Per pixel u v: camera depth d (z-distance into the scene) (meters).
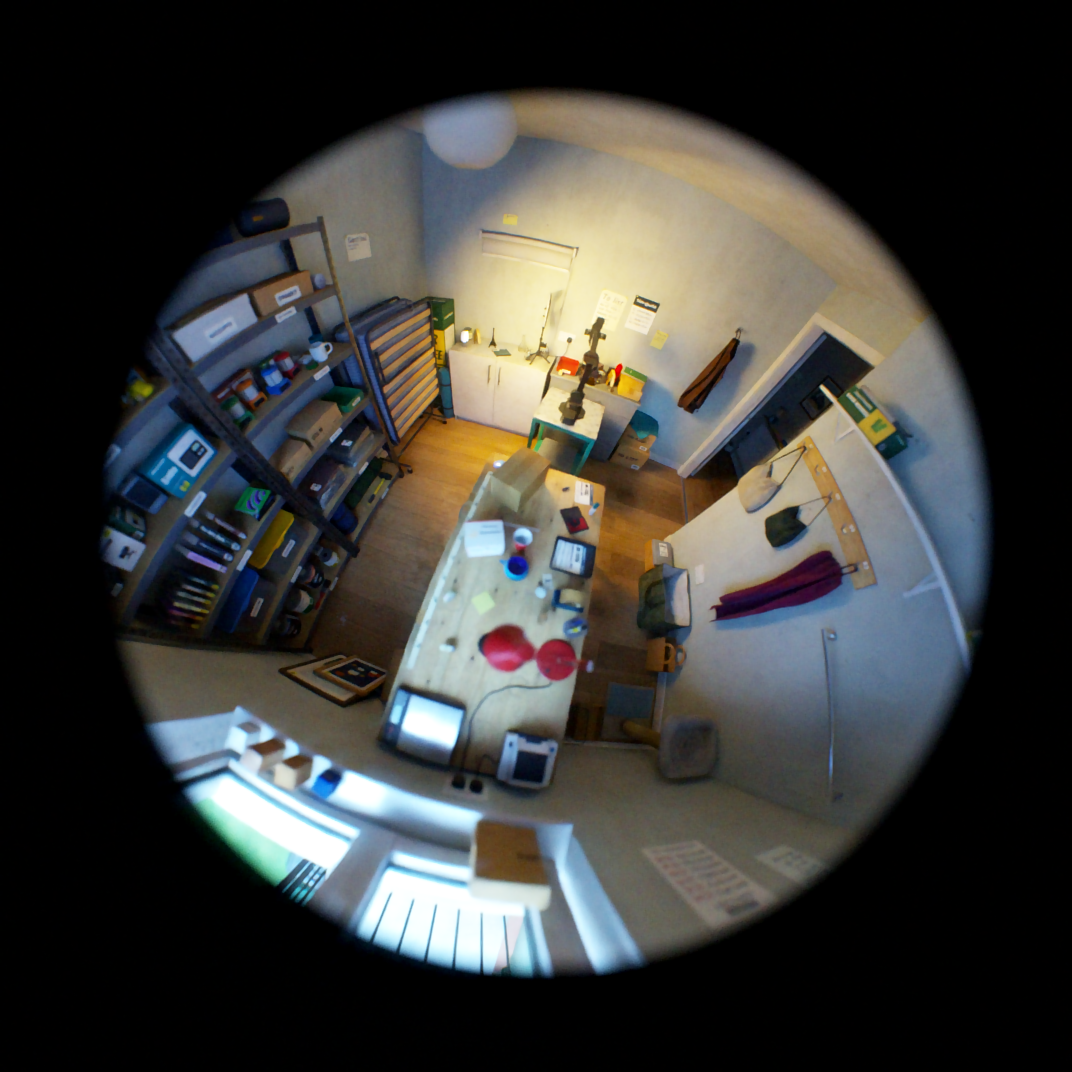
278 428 0.949
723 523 1.554
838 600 0.684
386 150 0.524
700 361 1.715
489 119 0.244
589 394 1.920
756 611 1.028
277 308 0.536
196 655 0.480
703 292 1.261
